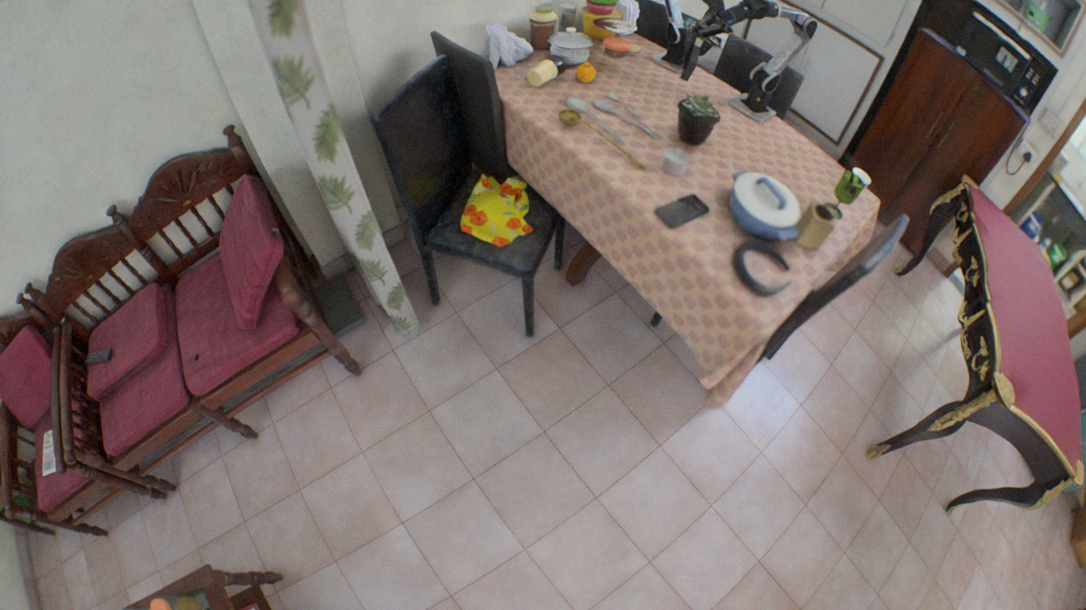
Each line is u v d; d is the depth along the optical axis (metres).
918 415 1.463
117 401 0.922
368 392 1.503
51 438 0.770
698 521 1.282
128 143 0.812
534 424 1.471
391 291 1.337
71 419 0.727
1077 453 0.539
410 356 1.594
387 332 1.645
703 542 1.239
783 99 1.354
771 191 0.940
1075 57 0.537
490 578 1.171
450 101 1.224
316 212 1.477
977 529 1.093
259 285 1.006
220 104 0.989
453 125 1.286
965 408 0.836
